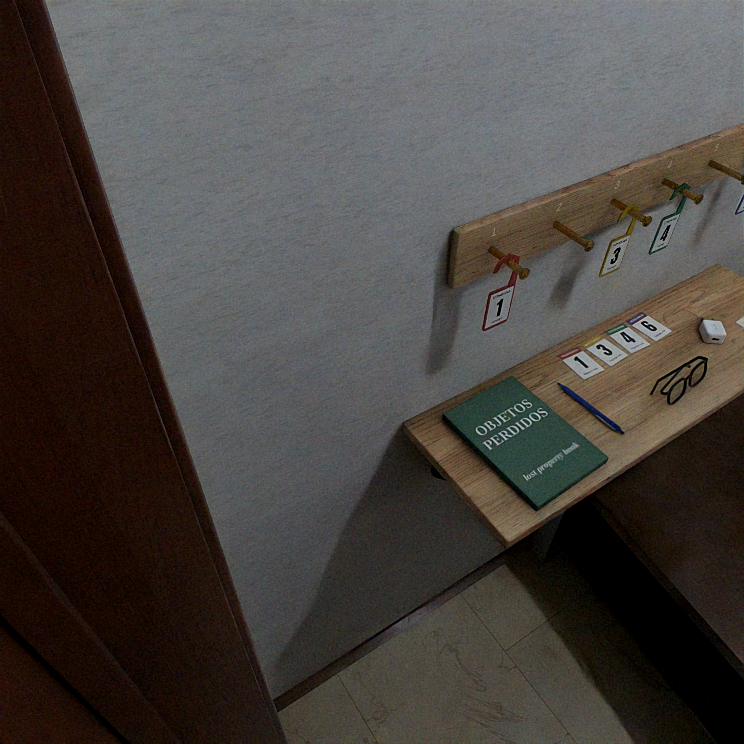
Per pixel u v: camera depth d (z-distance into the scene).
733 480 1.488
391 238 0.746
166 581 0.393
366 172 0.664
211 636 0.471
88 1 0.433
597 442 0.987
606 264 0.965
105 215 0.234
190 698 0.517
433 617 1.697
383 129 0.642
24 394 0.254
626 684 1.577
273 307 0.709
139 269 0.585
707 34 0.842
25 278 0.225
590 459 0.946
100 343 0.260
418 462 1.137
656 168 0.943
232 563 0.995
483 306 0.944
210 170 0.564
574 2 0.678
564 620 1.694
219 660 0.503
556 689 1.567
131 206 0.543
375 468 1.063
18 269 0.222
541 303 1.034
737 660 1.198
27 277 0.226
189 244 0.599
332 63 0.566
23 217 0.212
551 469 0.932
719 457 1.537
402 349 0.896
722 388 1.074
